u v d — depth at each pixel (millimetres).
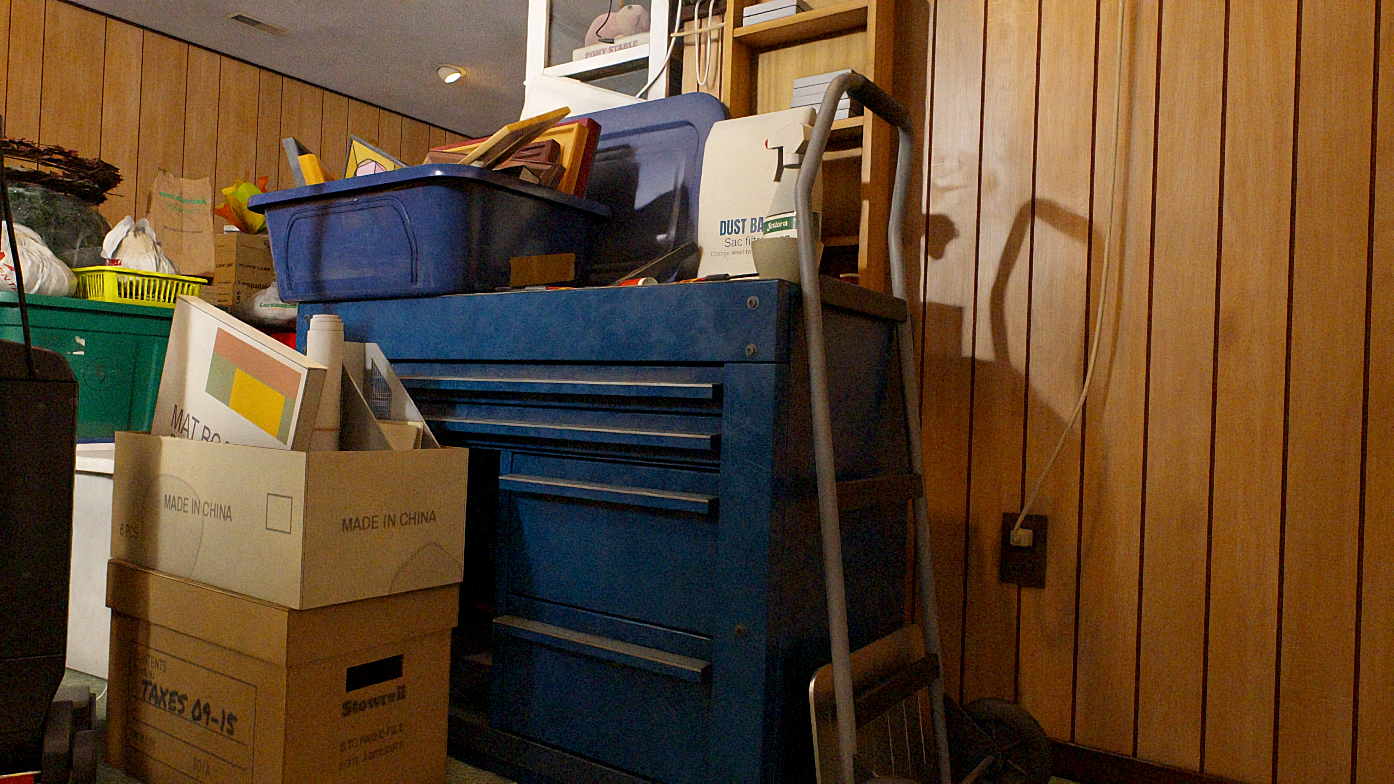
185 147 4962
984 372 1532
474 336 1388
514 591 1339
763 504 1092
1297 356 1282
